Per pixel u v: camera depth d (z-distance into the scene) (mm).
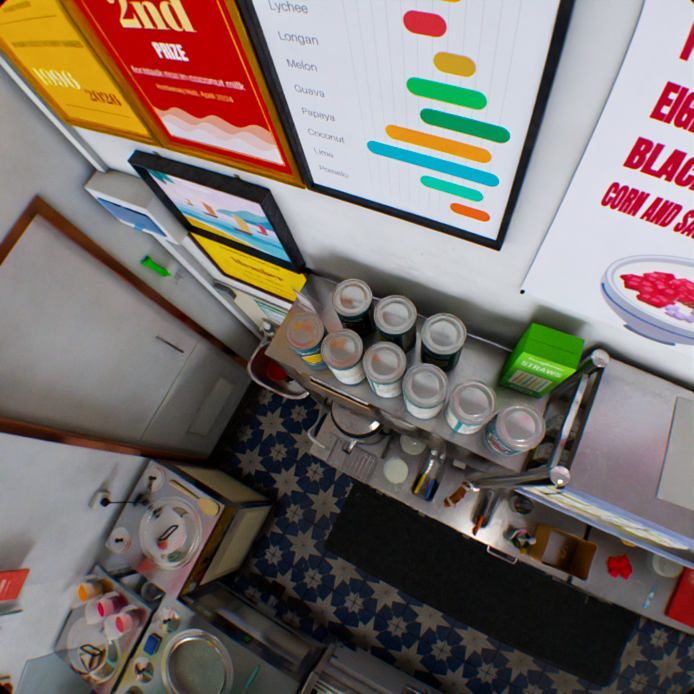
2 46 787
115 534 2023
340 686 1761
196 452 2760
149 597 2397
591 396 872
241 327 2541
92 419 1809
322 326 1025
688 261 533
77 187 1270
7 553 1502
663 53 324
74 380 1640
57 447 1591
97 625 1937
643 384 836
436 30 420
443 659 2318
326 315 1216
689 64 318
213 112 746
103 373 1774
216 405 2788
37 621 1772
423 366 952
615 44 350
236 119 736
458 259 842
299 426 2932
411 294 1101
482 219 680
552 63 382
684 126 376
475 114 500
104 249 1464
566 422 887
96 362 1715
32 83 907
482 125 511
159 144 931
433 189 670
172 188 1153
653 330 716
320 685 1771
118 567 2282
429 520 2598
